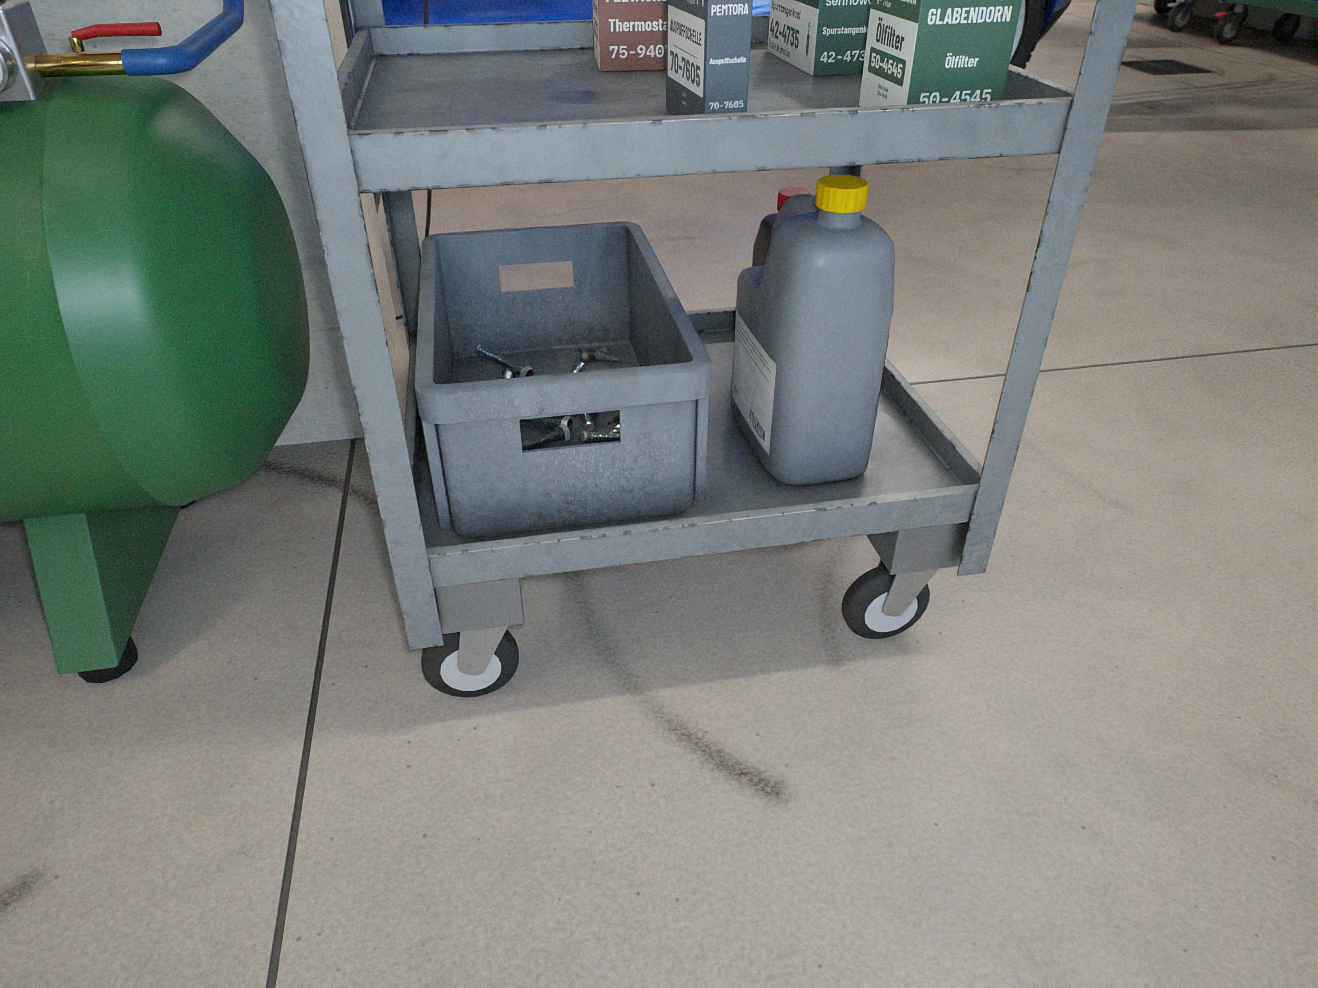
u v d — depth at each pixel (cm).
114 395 78.7
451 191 242.7
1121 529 121.6
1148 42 431.5
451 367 109.8
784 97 82.3
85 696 97.6
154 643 104.2
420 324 87.5
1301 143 282.2
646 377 79.3
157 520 112.0
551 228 109.7
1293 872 80.7
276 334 90.9
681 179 251.5
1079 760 90.7
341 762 90.5
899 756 91.1
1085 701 97.0
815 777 89.1
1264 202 234.8
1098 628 106.1
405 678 99.7
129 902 78.5
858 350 86.1
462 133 61.9
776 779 88.9
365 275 65.6
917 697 97.5
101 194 75.8
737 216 226.0
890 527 89.9
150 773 89.5
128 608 101.1
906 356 163.3
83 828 84.4
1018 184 247.6
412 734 93.4
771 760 90.7
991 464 87.3
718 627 106.3
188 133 84.4
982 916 77.4
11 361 75.4
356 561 116.2
